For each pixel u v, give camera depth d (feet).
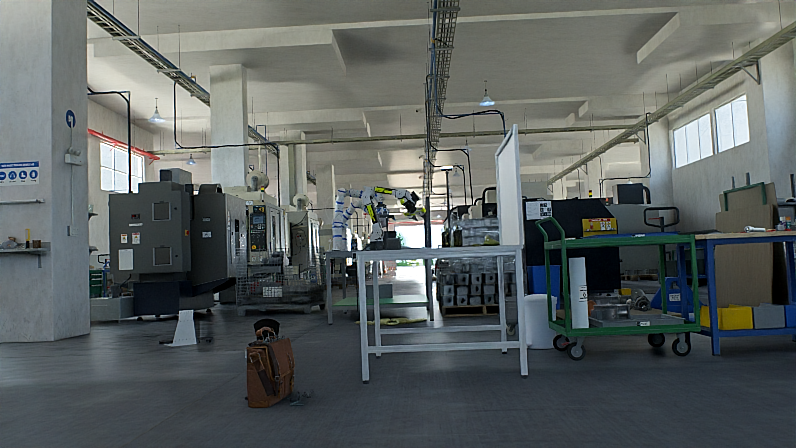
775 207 19.182
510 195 13.896
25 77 23.535
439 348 12.372
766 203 19.655
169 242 30.447
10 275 23.109
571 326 15.099
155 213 30.509
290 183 74.751
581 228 34.538
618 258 34.369
